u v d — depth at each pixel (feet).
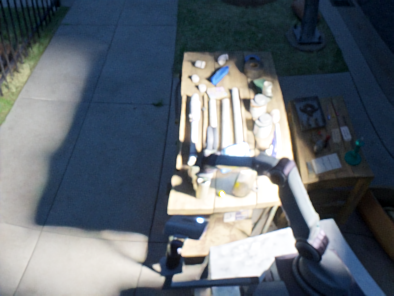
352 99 7.624
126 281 5.094
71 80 10.784
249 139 4.650
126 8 14.246
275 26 11.682
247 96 5.442
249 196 3.787
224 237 4.731
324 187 4.698
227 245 3.695
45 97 10.246
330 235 3.316
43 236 6.296
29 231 6.431
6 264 5.675
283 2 13.022
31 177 7.759
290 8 12.547
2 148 8.661
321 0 12.585
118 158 7.960
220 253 3.610
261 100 4.912
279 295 2.444
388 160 5.731
